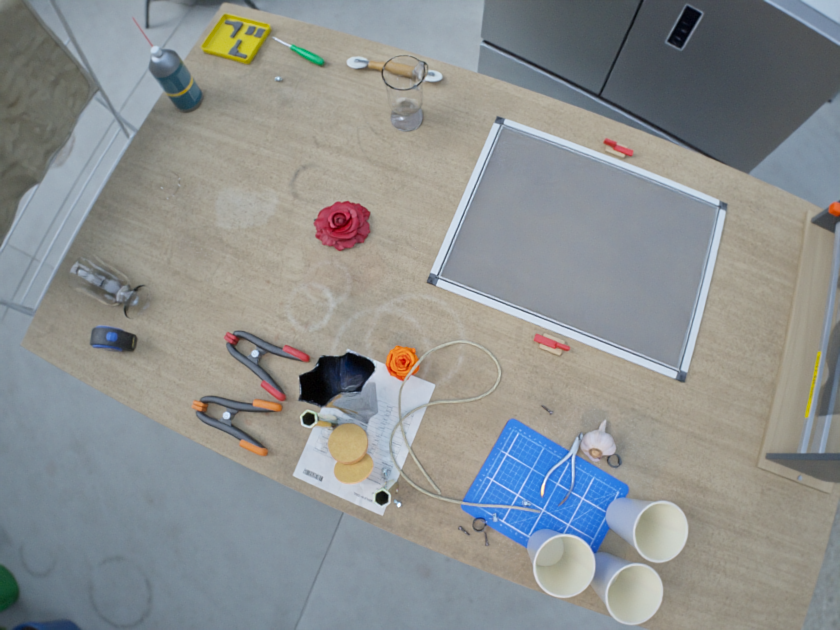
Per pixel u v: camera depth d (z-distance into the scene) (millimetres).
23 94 839
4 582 1501
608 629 1530
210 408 881
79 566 1584
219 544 1611
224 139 1019
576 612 1547
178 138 1023
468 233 955
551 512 829
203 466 1677
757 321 910
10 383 1751
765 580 791
